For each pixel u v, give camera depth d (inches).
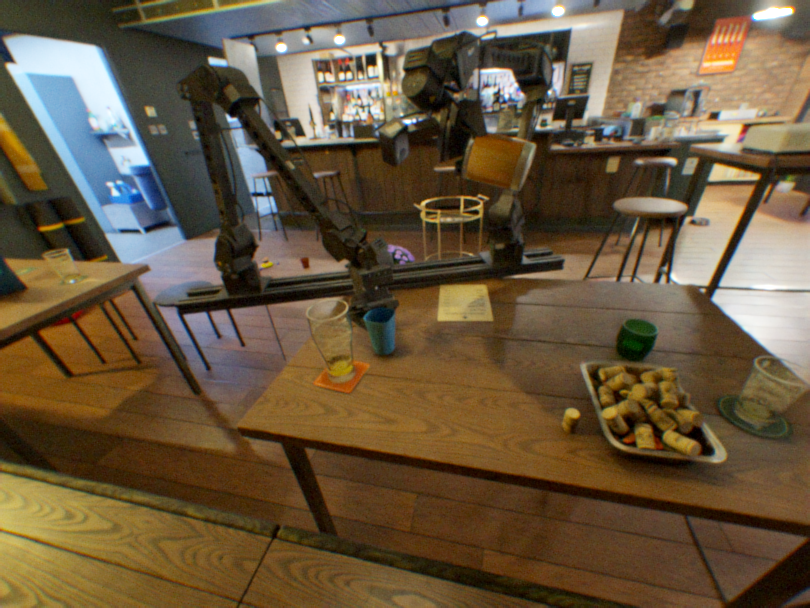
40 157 110.25
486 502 45.94
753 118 179.33
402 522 44.37
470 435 21.65
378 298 29.06
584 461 19.57
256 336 86.17
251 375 72.72
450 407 23.82
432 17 151.93
